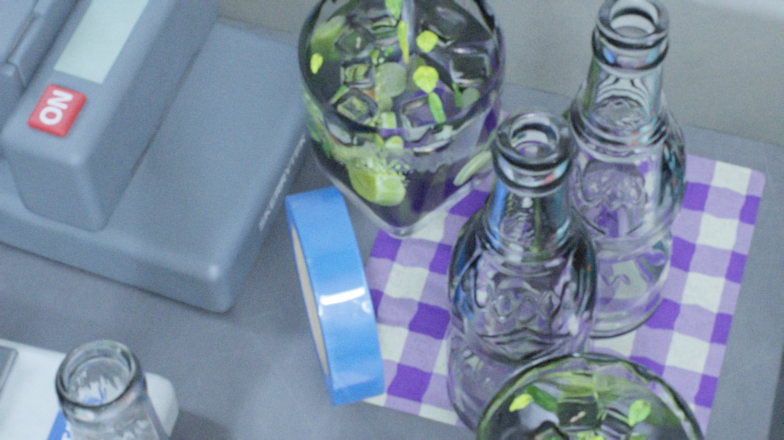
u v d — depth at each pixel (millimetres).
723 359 810
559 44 1321
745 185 855
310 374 810
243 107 836
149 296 832
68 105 761
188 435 796
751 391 801
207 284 799
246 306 828
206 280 797
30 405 767
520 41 1332
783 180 857
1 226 827
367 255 841
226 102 838
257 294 831
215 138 827
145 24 786
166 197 812
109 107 766
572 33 1306
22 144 758
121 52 779
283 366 812
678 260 834
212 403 804
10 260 843
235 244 802
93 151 760
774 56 1262
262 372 811
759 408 797
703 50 1279
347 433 795
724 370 807
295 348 817
